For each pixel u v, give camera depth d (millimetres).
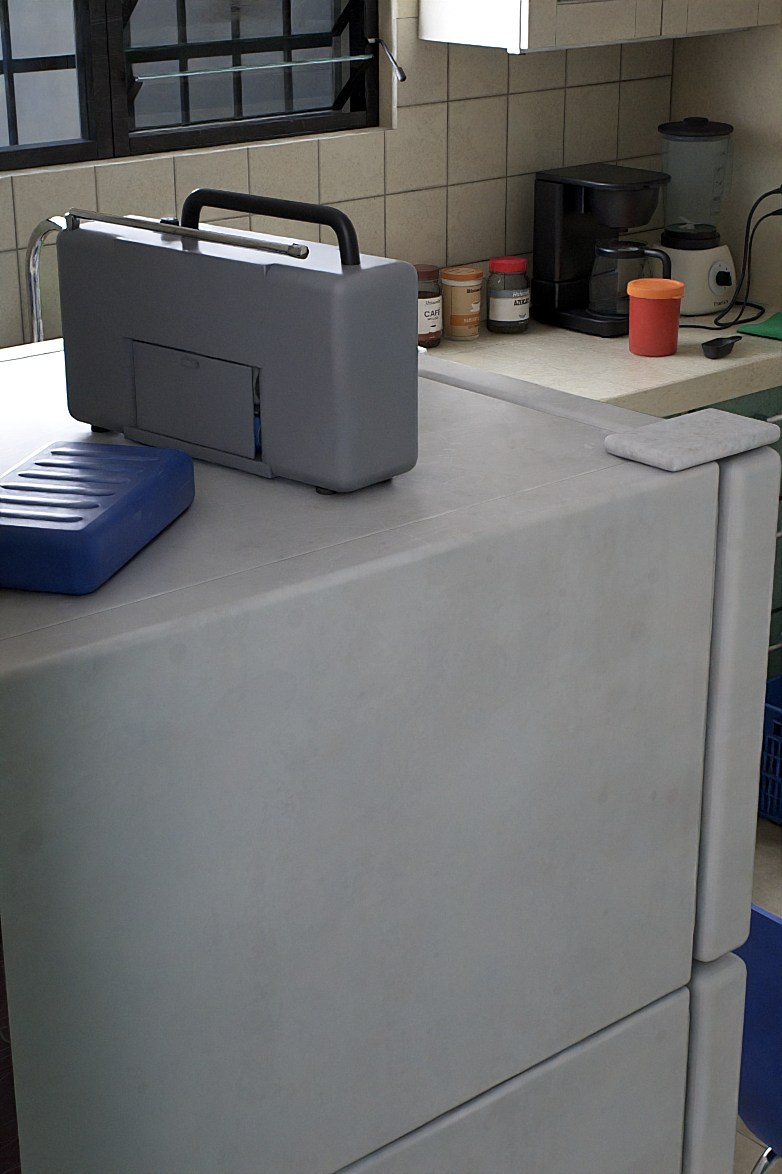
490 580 1091
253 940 1046
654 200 3779
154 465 1080
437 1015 1163
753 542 1241
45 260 3288
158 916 997
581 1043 1271
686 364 3637
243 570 1024
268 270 1116
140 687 950
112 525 1000
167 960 1009
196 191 1179
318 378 1109
